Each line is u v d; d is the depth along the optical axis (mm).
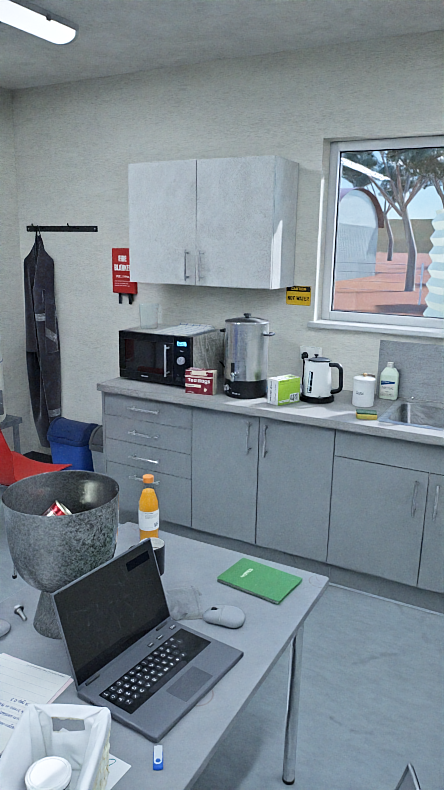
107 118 3760
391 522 2802
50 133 3992
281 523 3085
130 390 3322
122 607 1436
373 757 2041
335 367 3387
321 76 3099
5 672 1373
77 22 2792
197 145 3509
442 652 2584
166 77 3513
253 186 3049
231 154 3421
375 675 2439
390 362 3168
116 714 1239
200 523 3331
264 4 2547
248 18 2711
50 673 1373
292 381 3053
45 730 1091
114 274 3927
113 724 1233
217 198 3156
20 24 2613
